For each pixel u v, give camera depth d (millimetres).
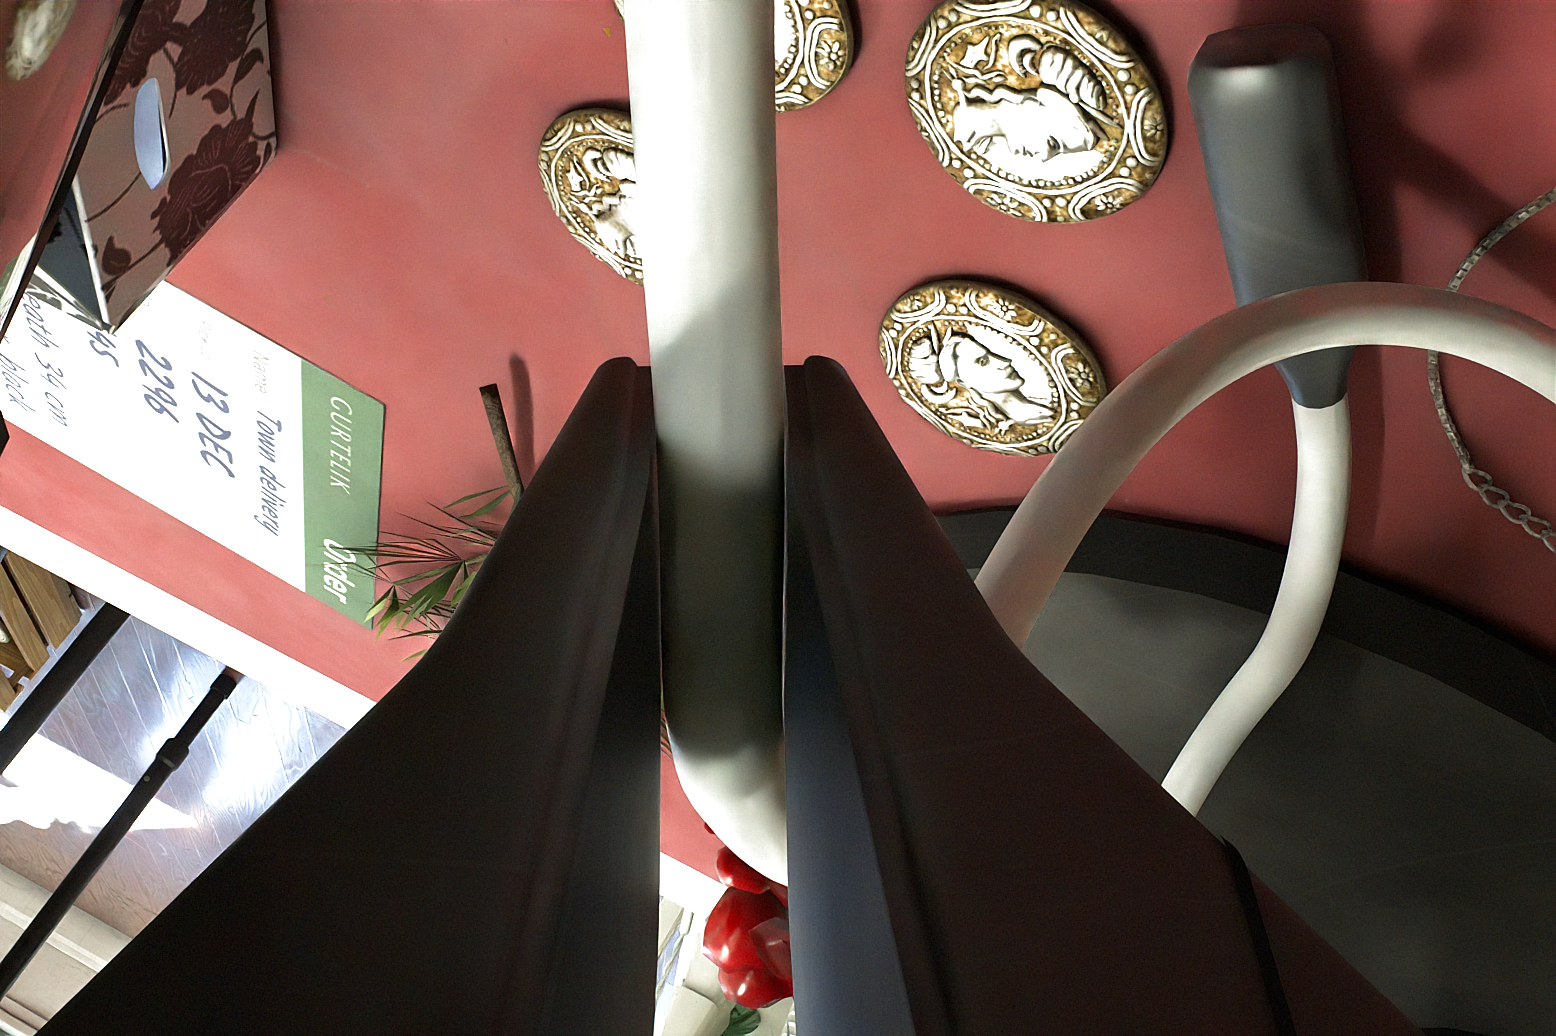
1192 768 245
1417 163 184
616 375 88
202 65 244
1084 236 213
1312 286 174
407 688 64
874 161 220
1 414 105
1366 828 253
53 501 438
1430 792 242
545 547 73
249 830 57
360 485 352
